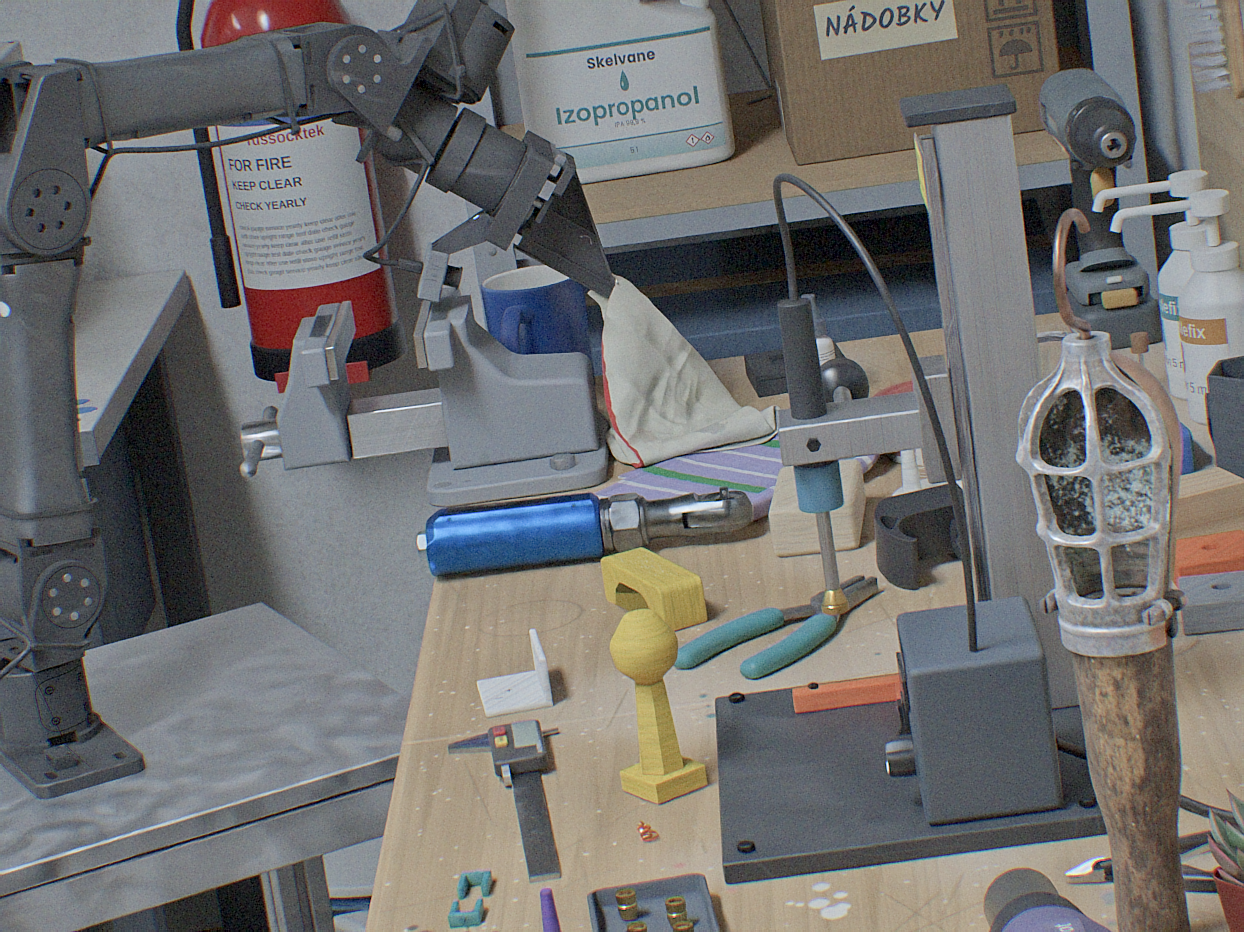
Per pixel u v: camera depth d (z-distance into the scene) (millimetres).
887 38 3109
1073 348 1585
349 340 2615
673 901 1752
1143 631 1599
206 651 2621
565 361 2605
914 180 3052
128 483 3521
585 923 1779
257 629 2655
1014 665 1783
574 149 3177
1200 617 2057
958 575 2228
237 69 2439
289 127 2462
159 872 2292
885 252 3345
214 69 2429
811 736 1955
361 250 3436
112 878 2279
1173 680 1624
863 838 1803
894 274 3254
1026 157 3048
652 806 1920
